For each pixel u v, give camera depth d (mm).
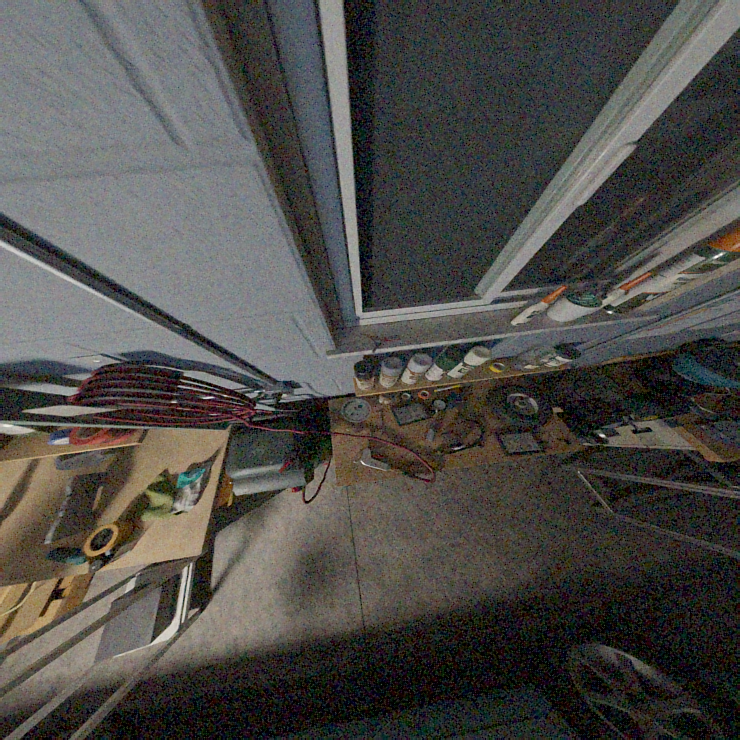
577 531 1209
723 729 623
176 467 819
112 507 740
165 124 124
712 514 1232
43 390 458
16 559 659
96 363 372
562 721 681
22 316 250
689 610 1004
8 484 805
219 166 145
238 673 944
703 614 995
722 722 634
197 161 142
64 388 465
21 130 119
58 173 138
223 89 115
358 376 504
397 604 1057
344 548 1205
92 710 899
